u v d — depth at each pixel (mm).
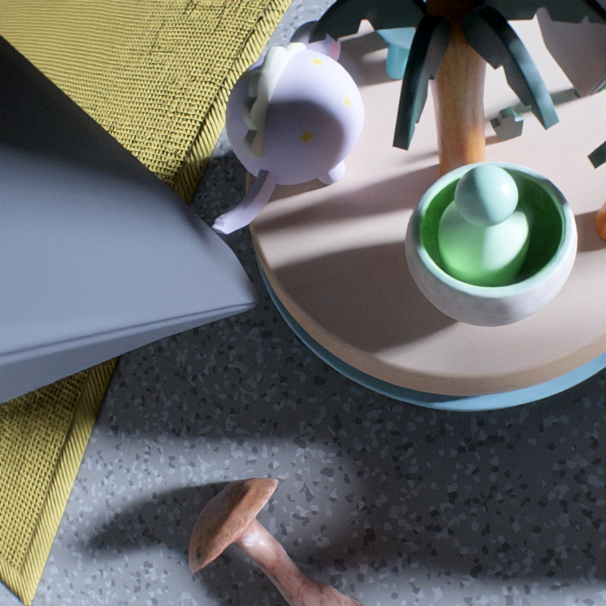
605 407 135
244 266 182
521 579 132
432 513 144
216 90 204
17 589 185
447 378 99
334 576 149
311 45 100
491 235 72
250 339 176
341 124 97
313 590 135
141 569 170
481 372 96
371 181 112
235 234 187
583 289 93
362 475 153
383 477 151
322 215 114
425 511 145
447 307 79
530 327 95
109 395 190
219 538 129
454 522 142
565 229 70
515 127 99
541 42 106
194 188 196
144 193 72
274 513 160
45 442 194
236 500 139
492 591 134
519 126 99
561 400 139
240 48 205
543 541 132
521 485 138
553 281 70
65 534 184
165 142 207
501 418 144
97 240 55
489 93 108
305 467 160
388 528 147
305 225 115
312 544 153
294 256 114
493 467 142
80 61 242
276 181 106
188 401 178
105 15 245
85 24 249
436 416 150
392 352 103
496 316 75
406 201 109
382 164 112
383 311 105
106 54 236
